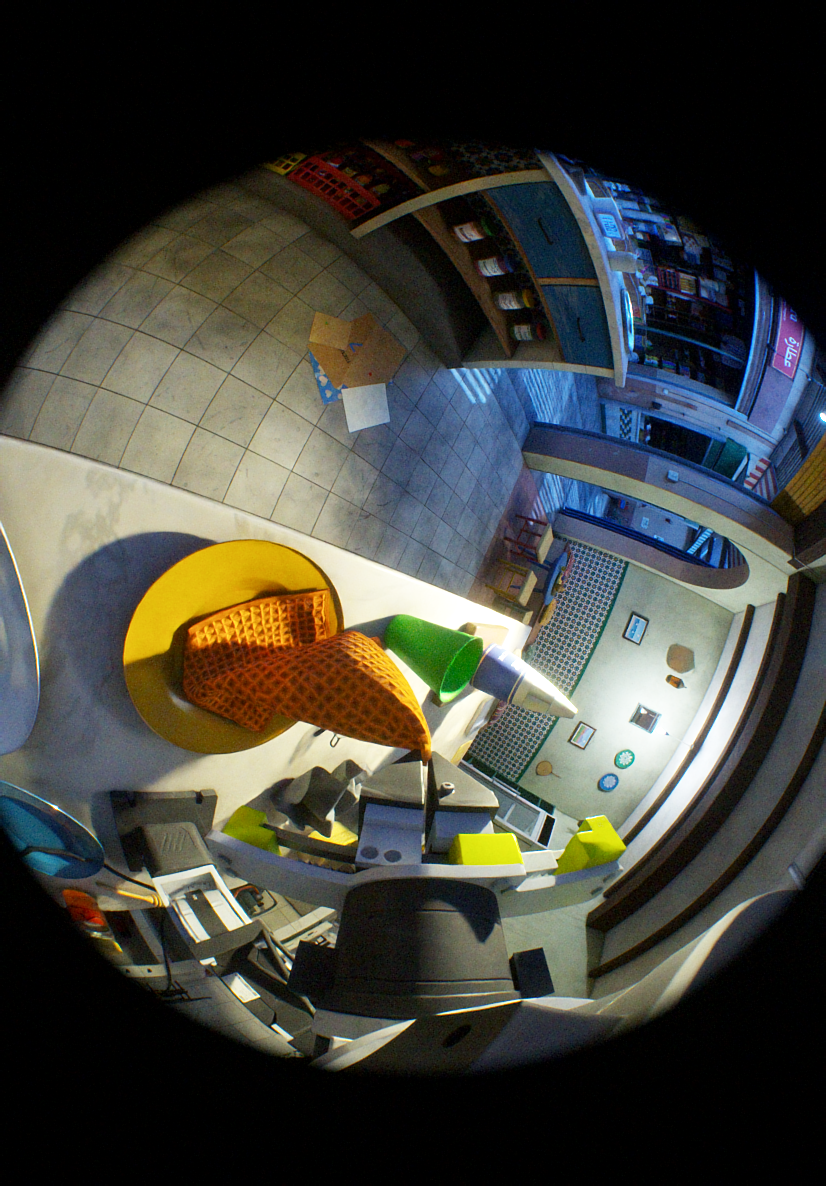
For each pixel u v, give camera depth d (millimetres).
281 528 204
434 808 100
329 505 1125
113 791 118
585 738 3281
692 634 2703
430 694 548
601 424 4466
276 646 230
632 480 1716
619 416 3948
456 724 789
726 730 1628
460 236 394
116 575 112
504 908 65
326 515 1136
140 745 146
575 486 4121
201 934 71
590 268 323
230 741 209
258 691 163
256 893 831
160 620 137
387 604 340
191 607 157
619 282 401
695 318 1599
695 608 2715
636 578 3228
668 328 2292
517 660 589
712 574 2349
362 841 80
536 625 3536
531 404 2038
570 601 3687
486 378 1479
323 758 360
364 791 99
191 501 139
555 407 2443
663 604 2984
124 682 130
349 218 309
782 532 920
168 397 467
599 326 553
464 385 1375
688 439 5223
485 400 1573
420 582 376
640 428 4044
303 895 65
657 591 3048
